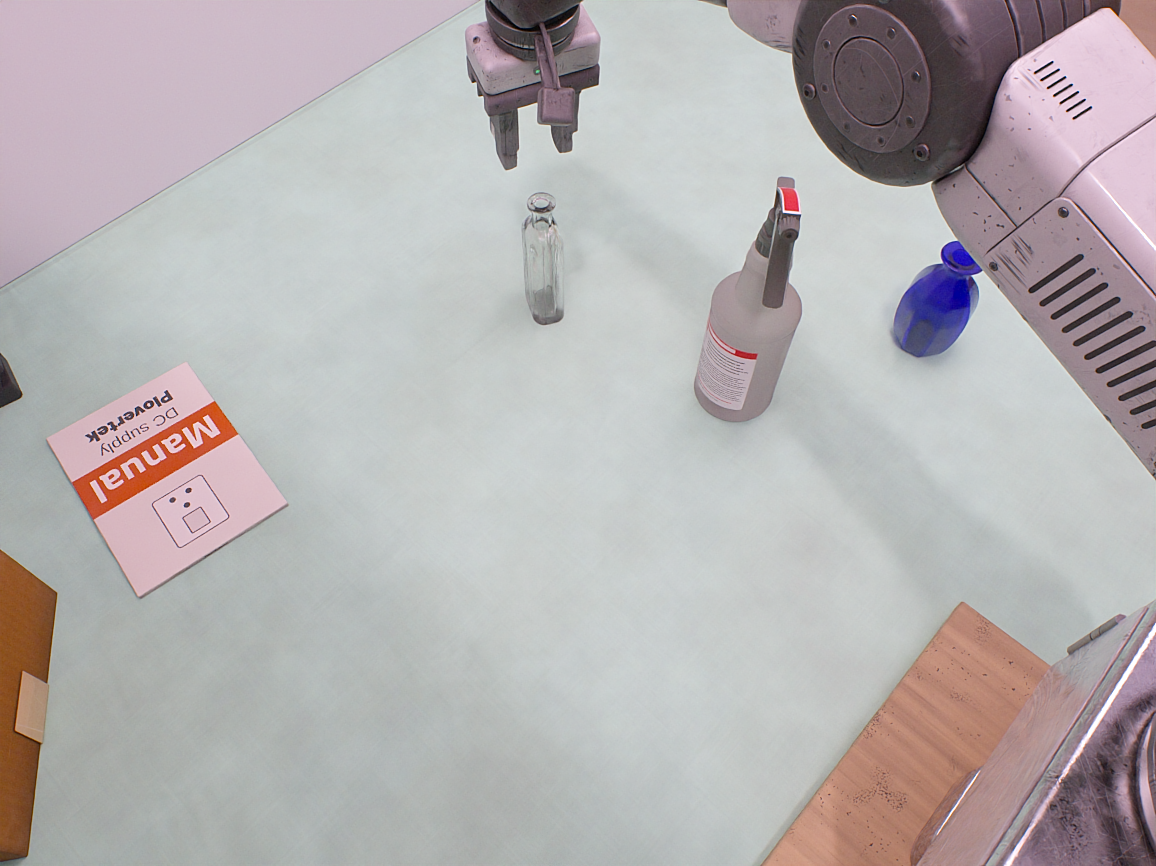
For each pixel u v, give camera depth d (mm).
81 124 938
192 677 760
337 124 1122
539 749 731
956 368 930
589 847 693
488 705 749
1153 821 453
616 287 985
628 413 900
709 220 1038
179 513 833
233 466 860
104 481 851
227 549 821
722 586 804
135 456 865
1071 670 594
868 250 1015
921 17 333
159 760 725
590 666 766
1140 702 496
